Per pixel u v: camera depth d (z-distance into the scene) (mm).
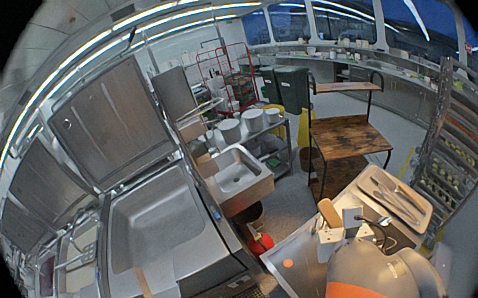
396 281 90
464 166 387
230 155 1173
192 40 5387
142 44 4338
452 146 528
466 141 337
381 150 935
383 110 2653
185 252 582
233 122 1354
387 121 2346
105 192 914
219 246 583
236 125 1300
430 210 413
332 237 272
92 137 695
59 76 1582
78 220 840
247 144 1742
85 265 593
